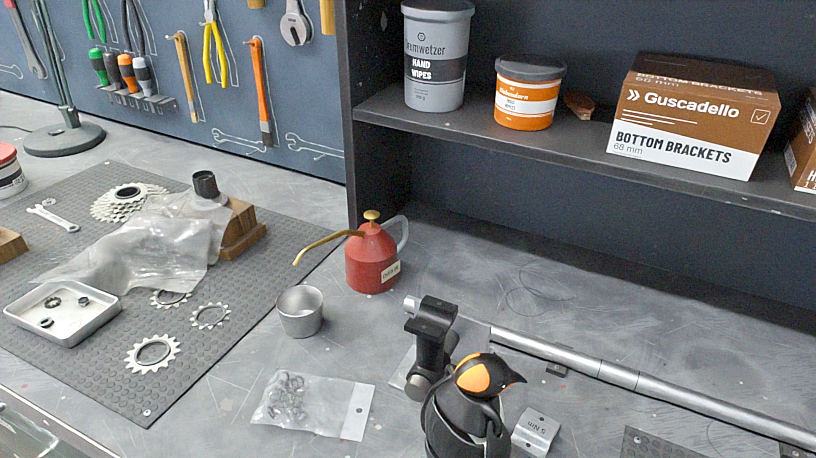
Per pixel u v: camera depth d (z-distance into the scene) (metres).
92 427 0.575
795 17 0.591
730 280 0.786
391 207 0.911
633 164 0.582
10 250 0.804
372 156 0.793
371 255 0.731
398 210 0.943
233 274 0.790
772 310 0.753
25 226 0.883
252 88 0.989
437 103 0.686
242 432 0.574
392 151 0.853
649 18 0.656
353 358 0.664
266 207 0.954
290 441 0.566
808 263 0.723
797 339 0.707
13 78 1.343
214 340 0.680
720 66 0.609
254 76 0.971
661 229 0.793
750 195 0.533
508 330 0.676
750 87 0.549
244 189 1.006
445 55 0.650
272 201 0.972
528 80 0.609
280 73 0.940
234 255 0.819
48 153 1.091
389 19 0.728
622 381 0.620
